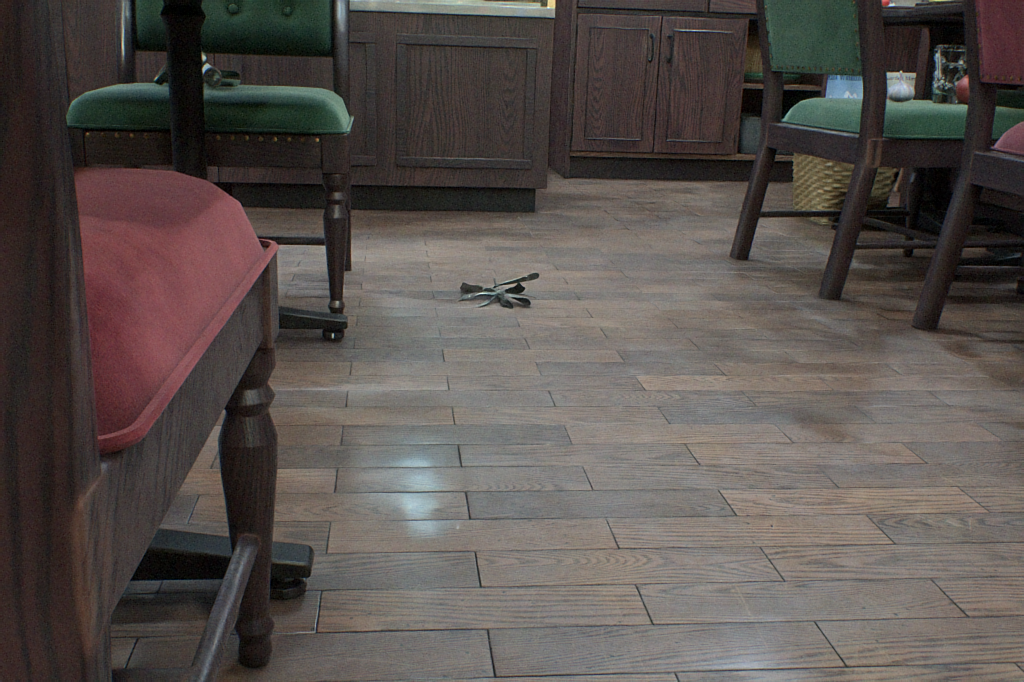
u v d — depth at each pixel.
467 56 3.184
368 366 1.699
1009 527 1.186
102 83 3.101
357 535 1.113
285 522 1.138
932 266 2.040
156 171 0.725
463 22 3.156
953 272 2.027
